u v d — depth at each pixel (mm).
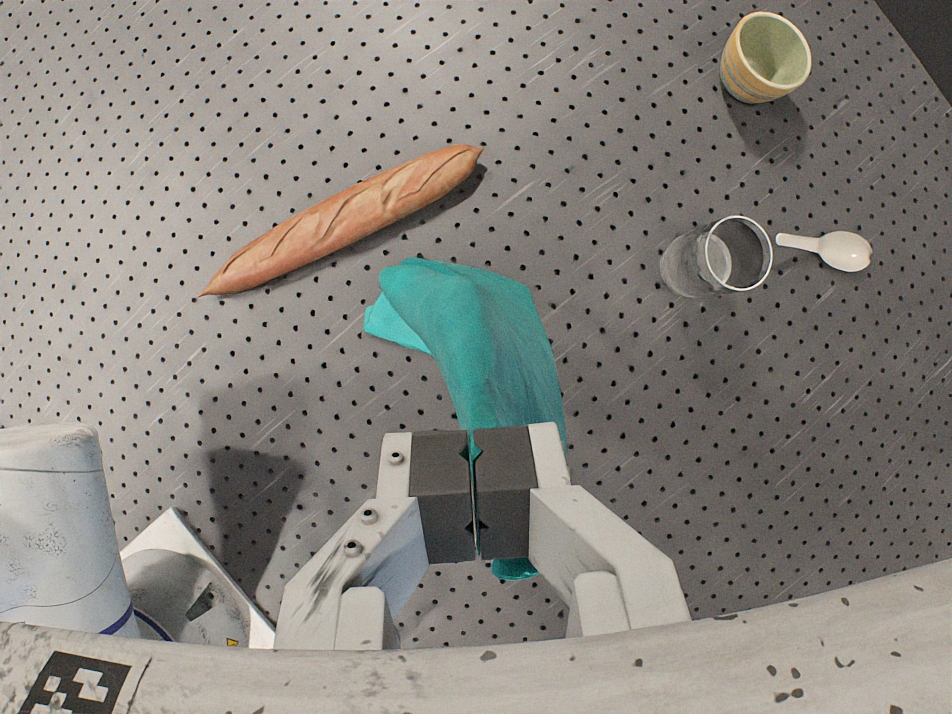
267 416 610
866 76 548
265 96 587
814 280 571
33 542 355
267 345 605
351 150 587
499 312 230
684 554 598
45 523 366
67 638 56
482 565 610
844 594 56
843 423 579
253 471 615
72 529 386
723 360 582
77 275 612
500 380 153
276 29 581
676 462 592
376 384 602
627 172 574
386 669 55
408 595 91
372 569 78
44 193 608
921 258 560
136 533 630
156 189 600
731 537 594
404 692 52
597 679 52
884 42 543
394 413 603
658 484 594
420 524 89
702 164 569
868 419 577
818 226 566
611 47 565
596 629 64
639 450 593
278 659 56
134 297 610
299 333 602
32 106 601
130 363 615
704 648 53
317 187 591
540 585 608
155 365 613
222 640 575
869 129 554
